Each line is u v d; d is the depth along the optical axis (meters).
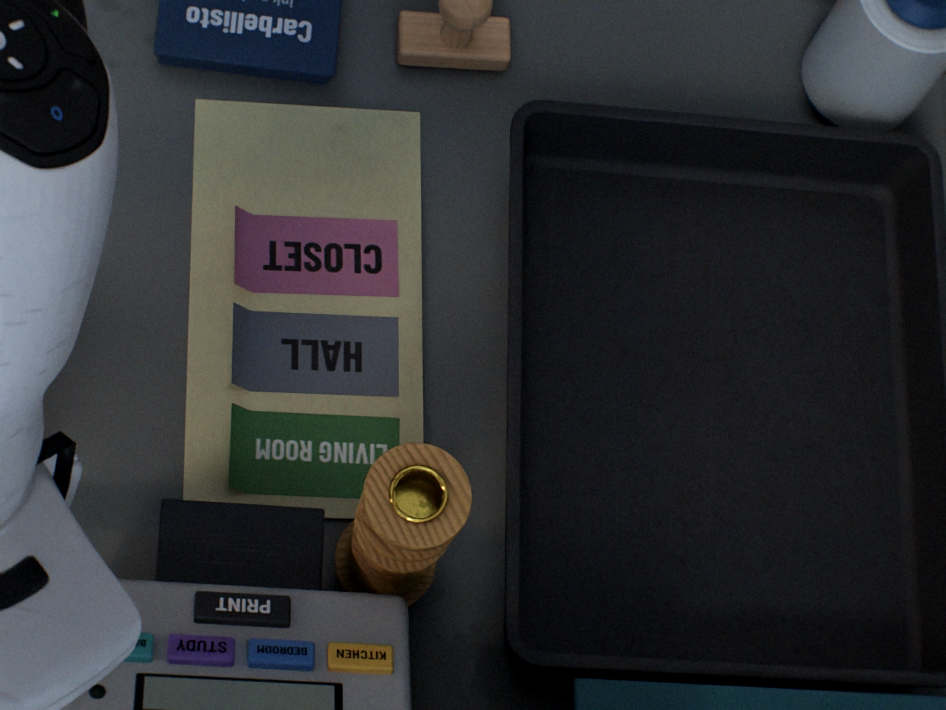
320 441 1.082
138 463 1.065
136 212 1.111
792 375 1.137
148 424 1.073
